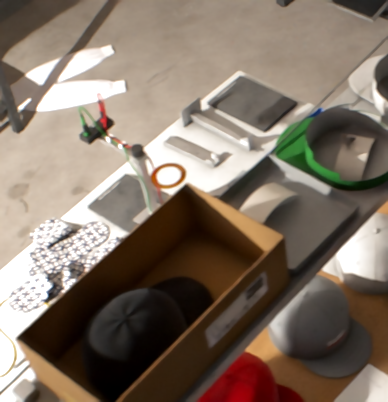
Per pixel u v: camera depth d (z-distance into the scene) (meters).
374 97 1.923
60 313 1.489
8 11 4.367
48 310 1.458
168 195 2.465
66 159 3.688
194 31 4.195
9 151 3.730
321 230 1.720
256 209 1.720
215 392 1.888
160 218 1.604
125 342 1.438
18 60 4.112
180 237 1.688
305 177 1.778
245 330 1.587
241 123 2.634
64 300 1.482
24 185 3.603
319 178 1.791
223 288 1.634
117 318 1.460
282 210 1.752
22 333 1.428
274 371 2.060
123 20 4.270
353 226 1.730
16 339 1.419
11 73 4.054
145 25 4.238
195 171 2.518
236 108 2.660
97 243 2.361
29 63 4.093
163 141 2.595
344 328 2.065
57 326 1.499
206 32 4.187
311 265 1.673
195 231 1.717
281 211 1.751
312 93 3.901
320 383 2.039
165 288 1.606
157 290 1.524
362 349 2.086
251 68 4.014
